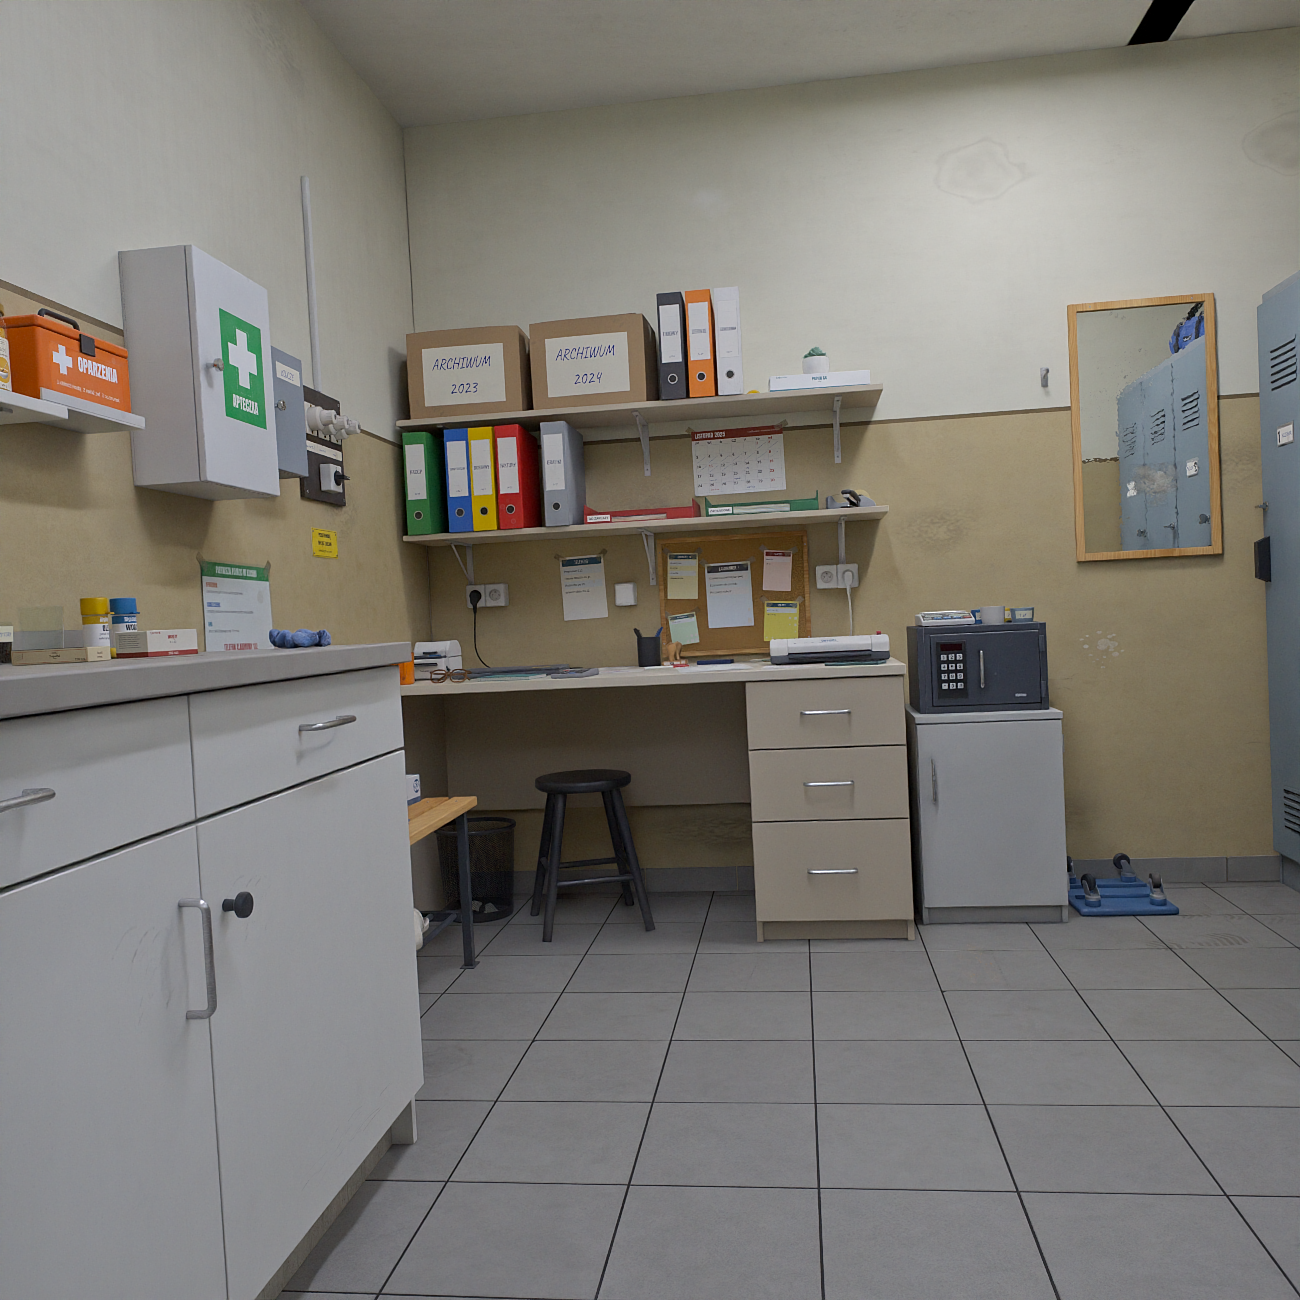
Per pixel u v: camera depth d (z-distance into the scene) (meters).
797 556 3.612
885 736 3.019
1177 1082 2.088
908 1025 2.438
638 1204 1.753
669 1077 2.229
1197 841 3.499
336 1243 1.686
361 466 3.242
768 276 3.597
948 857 3.158
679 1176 1.834
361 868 1.768
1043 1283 1.500
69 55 1.979
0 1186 0.960
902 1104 2.058
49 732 1.049
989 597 3.550
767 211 3.589
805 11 3.134
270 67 2.772
